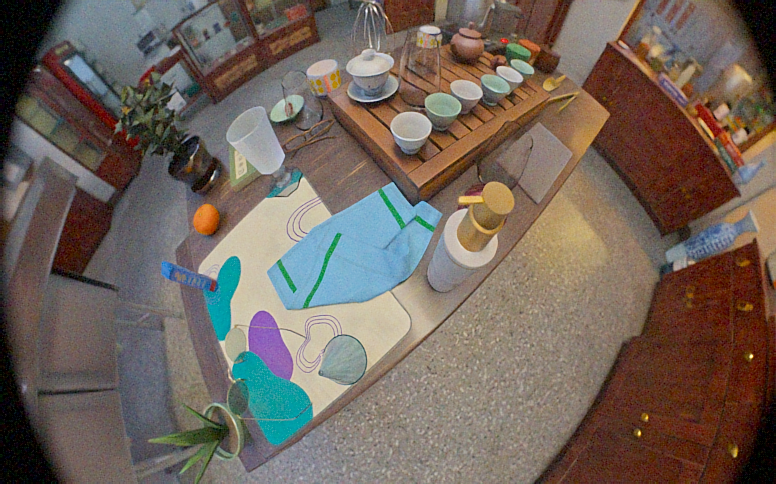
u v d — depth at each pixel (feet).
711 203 1.881
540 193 1.200
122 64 3.912
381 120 1.179
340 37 6.924
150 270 3.587
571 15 3.355
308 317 0.987
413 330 0.970
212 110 5.763
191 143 1.169
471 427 2.601
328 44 6.712
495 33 1.804
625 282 3.187
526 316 3.142
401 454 2.500
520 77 1.161
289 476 2.307
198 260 1.119
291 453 2.463
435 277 0.884
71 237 2.727
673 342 1.603
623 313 2.972
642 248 3.425
